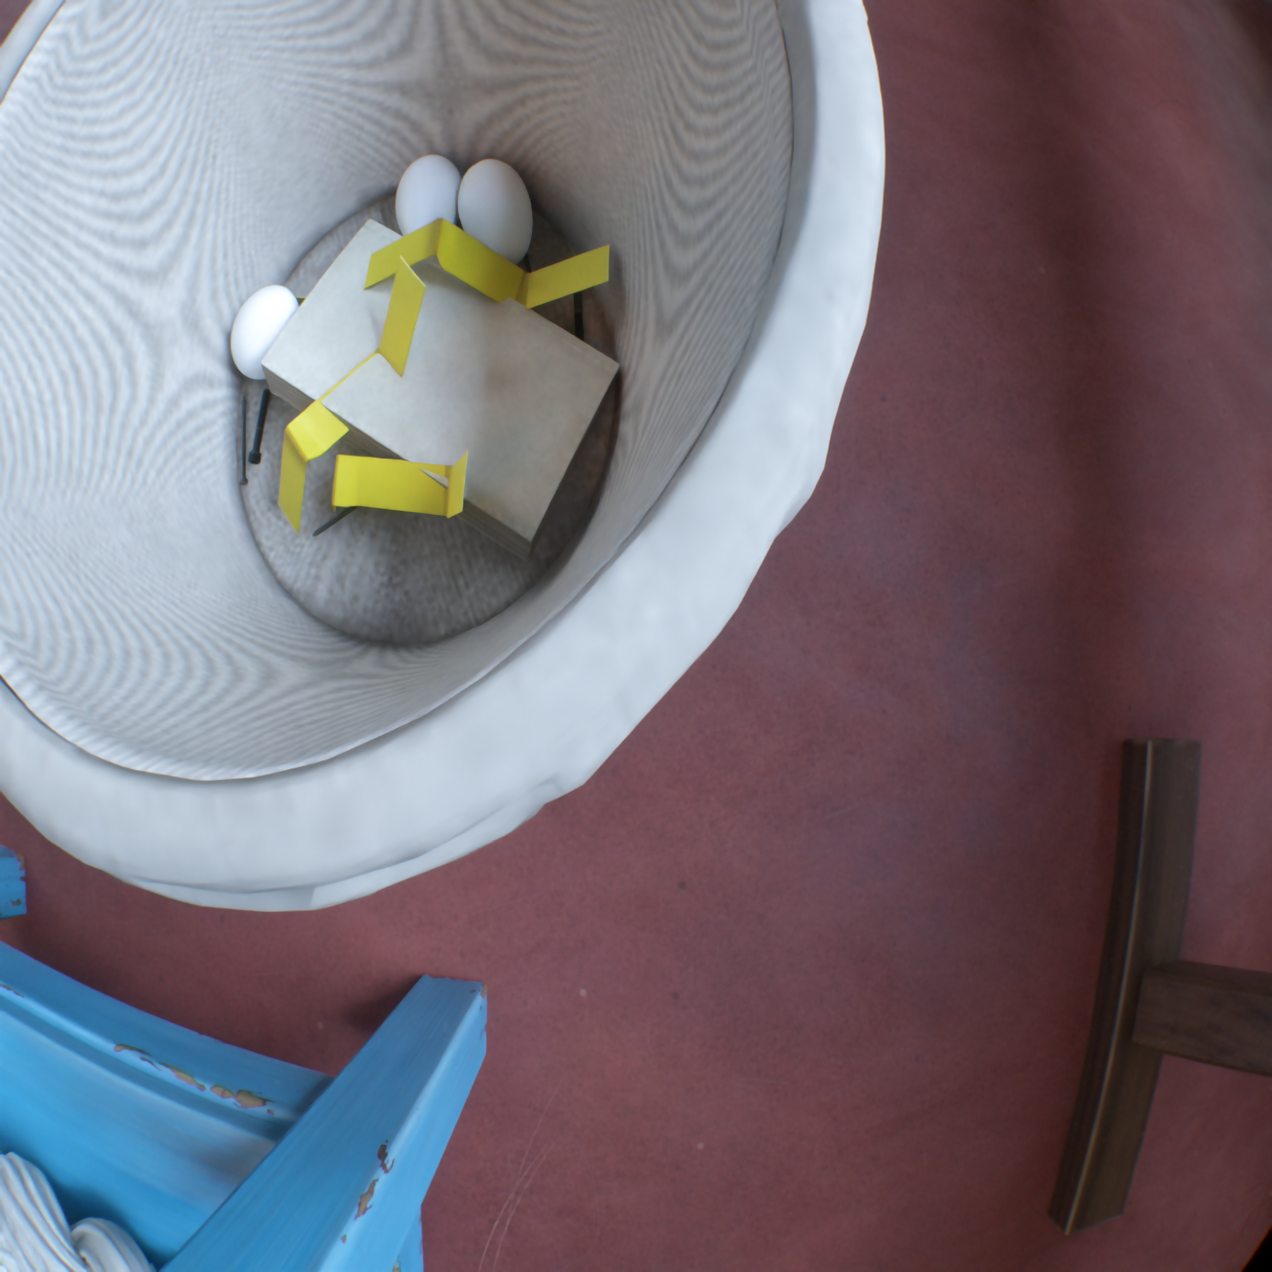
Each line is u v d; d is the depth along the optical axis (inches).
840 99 7.29
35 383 10.54
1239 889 16.18
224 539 15.67
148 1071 9.07
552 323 16.62
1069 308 18.49
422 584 16.57
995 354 18.23
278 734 9.30
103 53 10.11
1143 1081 14.25
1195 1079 15.38
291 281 17.60
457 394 15.48
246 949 16.19
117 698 8.79
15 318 10.00
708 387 9.33
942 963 16.21
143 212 12.88
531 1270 15.13
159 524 13.49
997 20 20.04
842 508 17.64
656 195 13.56
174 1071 9.15
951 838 16.61
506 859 16.59
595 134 14.61
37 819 6.57
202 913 16.28
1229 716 16.91
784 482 7.03
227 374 16.76
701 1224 15.34
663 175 13.06
